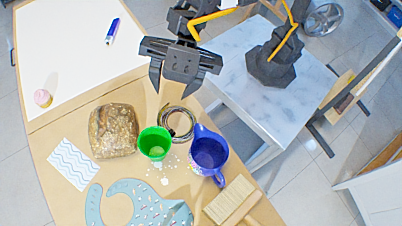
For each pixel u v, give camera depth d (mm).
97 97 688
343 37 2317
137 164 605
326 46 2166
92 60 755
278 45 699
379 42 2459
